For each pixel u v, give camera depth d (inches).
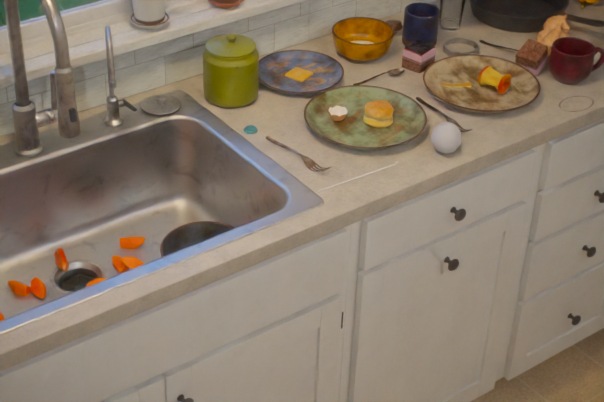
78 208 98.53
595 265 119.86
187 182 103.50
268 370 94.68
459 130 96.13
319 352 97.21
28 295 93.23
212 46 99.84
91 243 99.09
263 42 109.36
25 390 78.79
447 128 95.38
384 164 95.04
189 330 85.95
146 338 83.55
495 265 107.91
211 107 101.77
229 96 100.57
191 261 83.63
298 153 95.17
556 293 116.94
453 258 103.07
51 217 97.24
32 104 92.60
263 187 93.97
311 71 107.01
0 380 76.95
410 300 102.21
